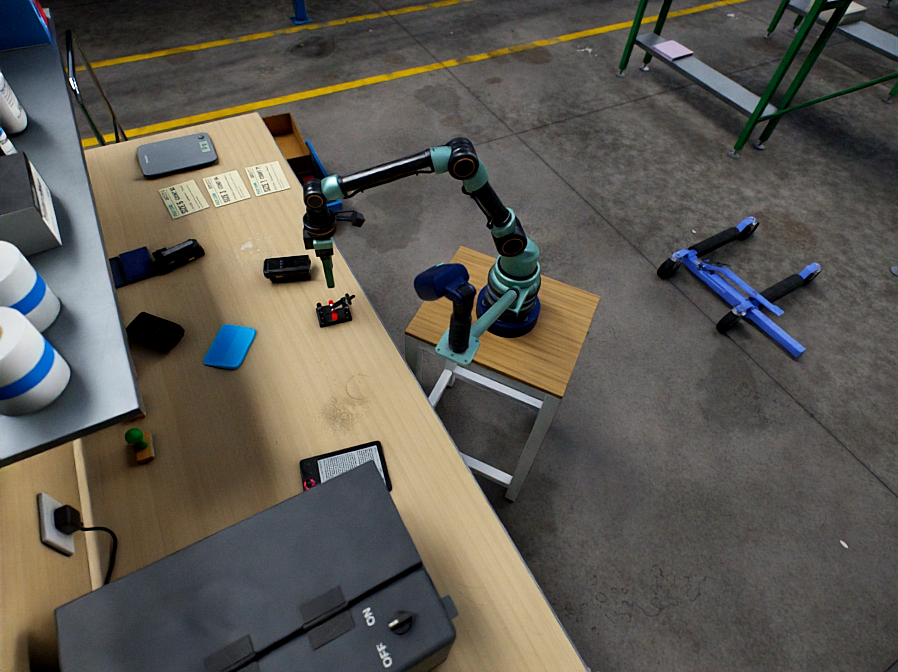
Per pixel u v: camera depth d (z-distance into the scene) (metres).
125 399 0.691
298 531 0.731
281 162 1.678
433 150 1.021
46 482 0.880
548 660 0.885
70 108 1.091
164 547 0.965
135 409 0.684
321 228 1.086
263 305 1.320
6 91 0.990
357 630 0.663
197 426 1.113
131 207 1.517
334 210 2.711
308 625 0.658
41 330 0.747
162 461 1.063
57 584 0.791
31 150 1.000
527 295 1.333
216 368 1.202
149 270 1.354
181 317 1.286
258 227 1.491
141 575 0.688
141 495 1.020
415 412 1.157
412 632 0.664
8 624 0.647
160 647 0.641
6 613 0.651
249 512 1.010
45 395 0.670
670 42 3.708
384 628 0.666
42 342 0.658
